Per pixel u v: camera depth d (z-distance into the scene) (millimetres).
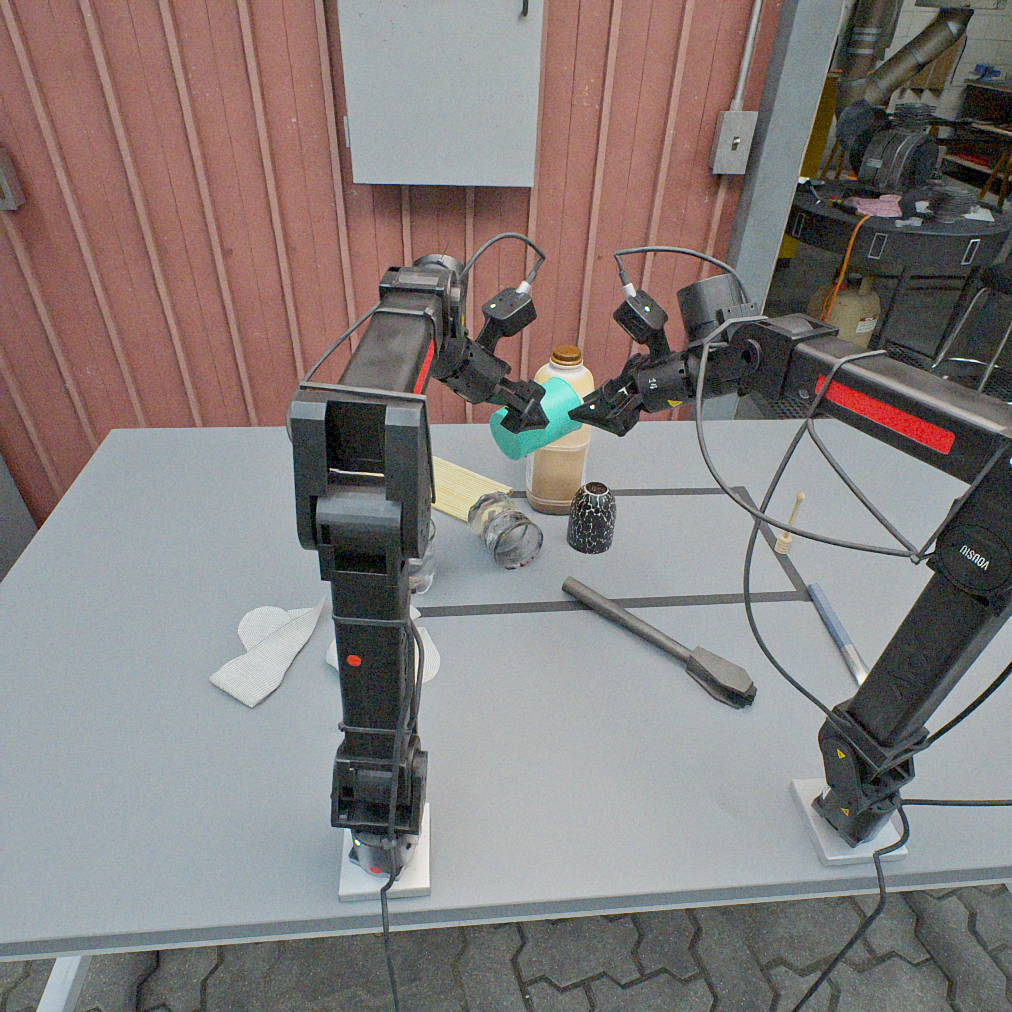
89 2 1243
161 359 1676
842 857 677
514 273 1610
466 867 672
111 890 644
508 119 1308
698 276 1642
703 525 1122
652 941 1305
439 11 1199
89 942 622
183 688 830
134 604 938
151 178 1435
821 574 1035
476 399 766
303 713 807
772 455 1302
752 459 1288
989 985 1265
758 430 1376
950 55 6835
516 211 1527
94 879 652
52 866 660
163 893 644
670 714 824
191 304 1600
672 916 1341
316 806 717
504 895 653
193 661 863
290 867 667
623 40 1348
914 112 2677
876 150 2774
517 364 1752
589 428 1045
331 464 483
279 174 1448
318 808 715
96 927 619
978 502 467
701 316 680
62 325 1609
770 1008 1228
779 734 807
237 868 664
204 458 1228
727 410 1791
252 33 1292
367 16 1196
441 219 1525
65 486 1875
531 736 793
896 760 626
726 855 691
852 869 684
